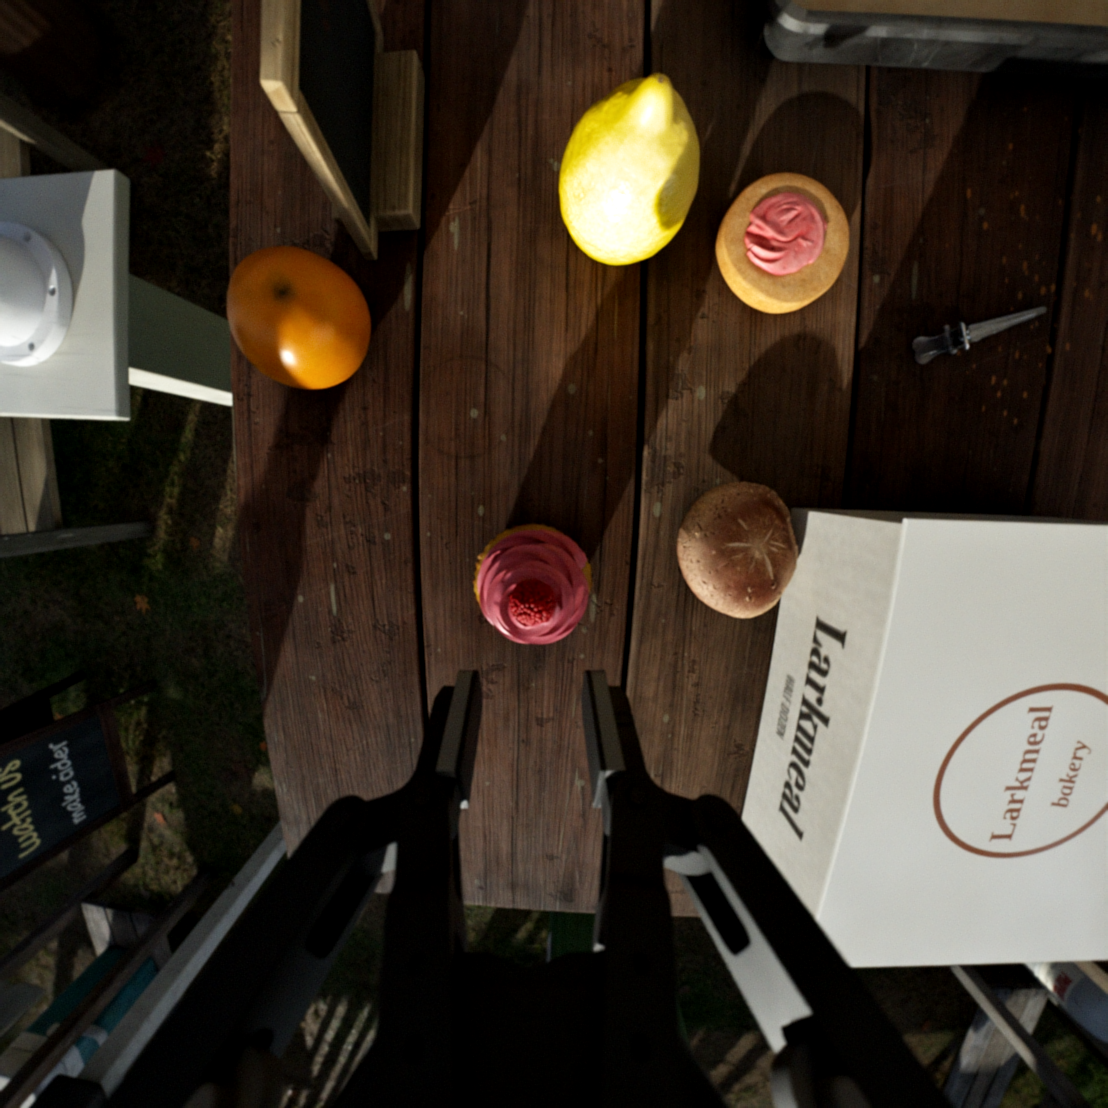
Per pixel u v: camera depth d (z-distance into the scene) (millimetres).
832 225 171
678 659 223
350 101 147
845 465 208
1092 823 143
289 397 214
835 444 202
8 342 255
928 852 149
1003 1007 1125
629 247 153
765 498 190
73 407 276
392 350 207
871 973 1330
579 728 233
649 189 128
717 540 184
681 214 143
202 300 1082
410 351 207
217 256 1073
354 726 241
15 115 775
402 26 181
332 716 241
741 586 182
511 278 199
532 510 215
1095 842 144
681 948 1347
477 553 220
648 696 228
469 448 212
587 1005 51
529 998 52
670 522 213
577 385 205
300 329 150
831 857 155
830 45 160
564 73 181
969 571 131
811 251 172
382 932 1414
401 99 172
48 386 274
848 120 177
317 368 168
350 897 74
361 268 202
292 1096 1628
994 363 190
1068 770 140
